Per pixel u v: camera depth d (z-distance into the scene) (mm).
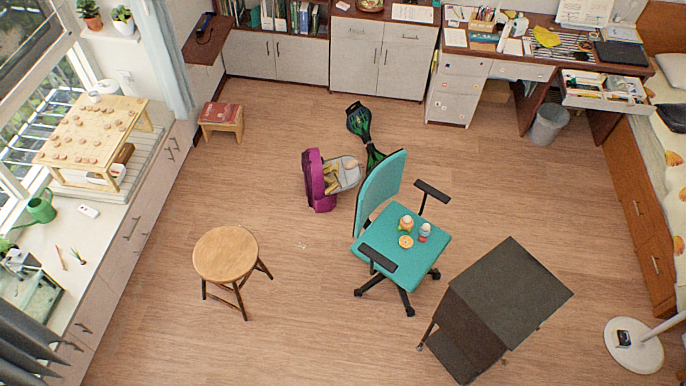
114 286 2495
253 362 2455
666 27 3287
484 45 3075
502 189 3271
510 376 2464
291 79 3786
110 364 2417
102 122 2501
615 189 3306
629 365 2496
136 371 2401
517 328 1739
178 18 2864
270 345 2516
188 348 2487
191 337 2525
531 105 3431
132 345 2484
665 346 2600
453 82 3265
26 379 1691
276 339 2538
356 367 2461
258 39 3510
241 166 3305
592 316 2697
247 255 2351
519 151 3512
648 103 2904
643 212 2939
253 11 3411
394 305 2691
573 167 3432
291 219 3038
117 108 2591
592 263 2921
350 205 3129
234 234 2426
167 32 2424
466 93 3329
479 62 3102
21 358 1676
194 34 3062
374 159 3288
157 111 2986
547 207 3187
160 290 2689
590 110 3735
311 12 3611
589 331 2638
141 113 2586
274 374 2421
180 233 2936
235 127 3281
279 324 2591
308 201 3046
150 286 2702
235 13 3411
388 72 3549
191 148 3394
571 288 2805
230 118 3259
